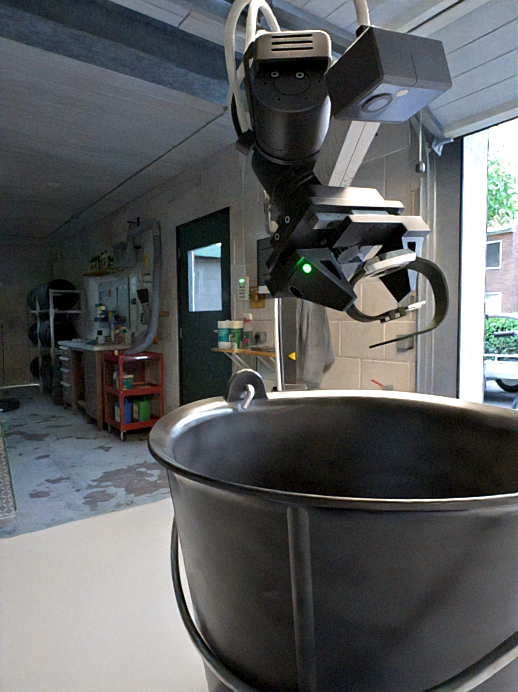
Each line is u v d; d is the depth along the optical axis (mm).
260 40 335
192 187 4026
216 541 256
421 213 2074
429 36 1605
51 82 2560
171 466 257
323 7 1486
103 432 4815
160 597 571
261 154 388
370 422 480
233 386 453
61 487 3248
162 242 4579
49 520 2716
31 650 481
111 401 4934
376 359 2469
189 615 317
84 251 6791
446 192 2088
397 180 2303
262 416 469
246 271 3413
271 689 253
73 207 5420
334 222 335
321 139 351
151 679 441
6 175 4200
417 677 226
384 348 2420
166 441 330
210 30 1728
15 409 6060
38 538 728
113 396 4944
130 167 4014
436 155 2119
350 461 481
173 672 450
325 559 220
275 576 234
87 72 2462
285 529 224
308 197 319
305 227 336
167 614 538
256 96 324
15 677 445
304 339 2687
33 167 3988
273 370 3156
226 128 3204
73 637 500
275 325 855
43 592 584
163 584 599
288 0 1449
